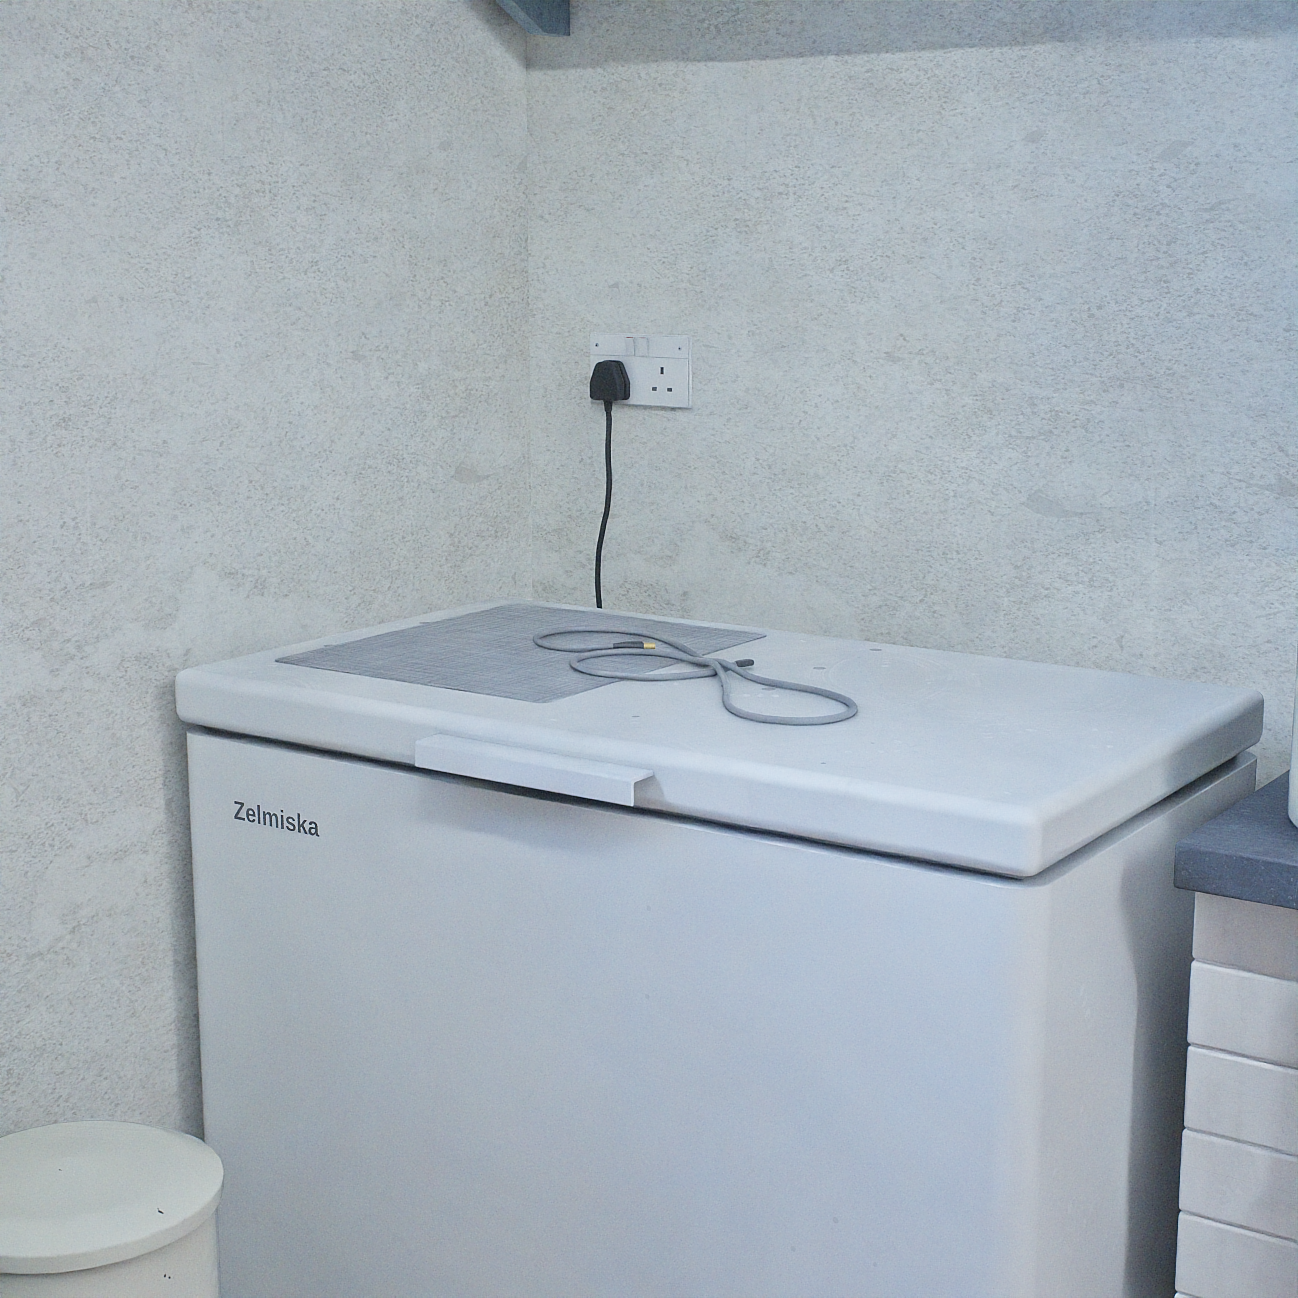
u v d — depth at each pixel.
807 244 2.401
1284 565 2.153
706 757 1.807
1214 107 2.118
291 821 2.098
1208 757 1.945
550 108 2.569
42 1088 2.129
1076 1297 1.818
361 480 2.417
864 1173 1.781
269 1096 2.182
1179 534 2.210
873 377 2.381
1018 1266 1.723
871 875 1.729
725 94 2.429
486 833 1.956
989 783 1.717
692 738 1.866
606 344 2.568
